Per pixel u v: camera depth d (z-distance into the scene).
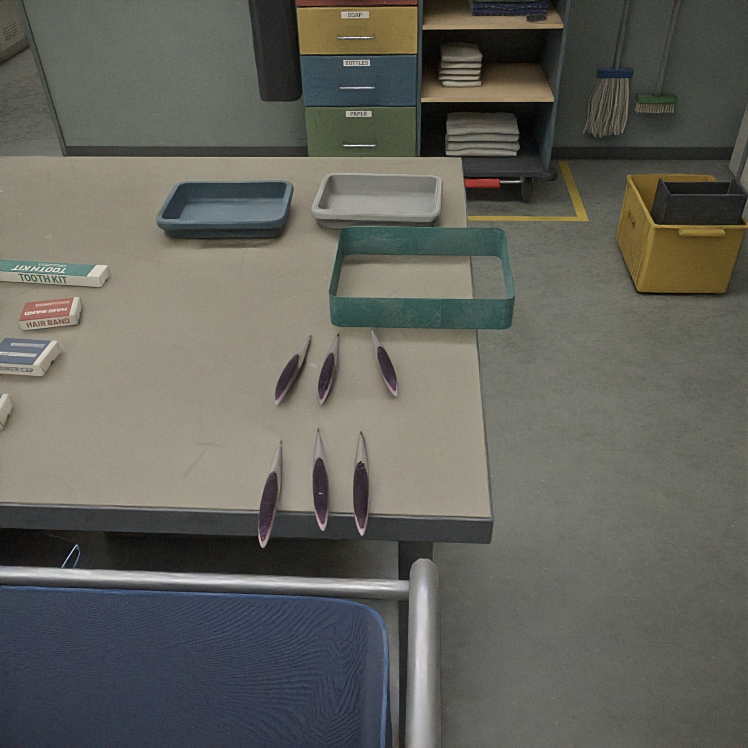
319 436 0.765
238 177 1.301
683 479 1.851
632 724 1.372
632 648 1.493
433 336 0.910
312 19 2.636
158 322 0.947
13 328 0.944
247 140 3.489
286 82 2.860
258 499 0.706
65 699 0.803
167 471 0.738
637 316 2.422
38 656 0.738
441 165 1.323
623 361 2.235
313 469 0.715
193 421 0.796
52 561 1.388
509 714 1.392
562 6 2.634
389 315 0.915
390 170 1.311
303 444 0.764
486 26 2.622
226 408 0.812
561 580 1.624
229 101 3.377
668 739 1.349
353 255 1.073
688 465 1.889
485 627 1.537
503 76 2.981
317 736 0.816
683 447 1.941
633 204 2.581
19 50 5.139
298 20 2.641
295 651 0.711
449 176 1.285
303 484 0.720
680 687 1.426
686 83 3.209
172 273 1.044
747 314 2.418
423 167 1.318
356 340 0.907
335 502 0.701
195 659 0.729
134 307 0.977
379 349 0.865
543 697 1.416
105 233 1.144
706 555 1.668
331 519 0.694
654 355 2.255
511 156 3.057
